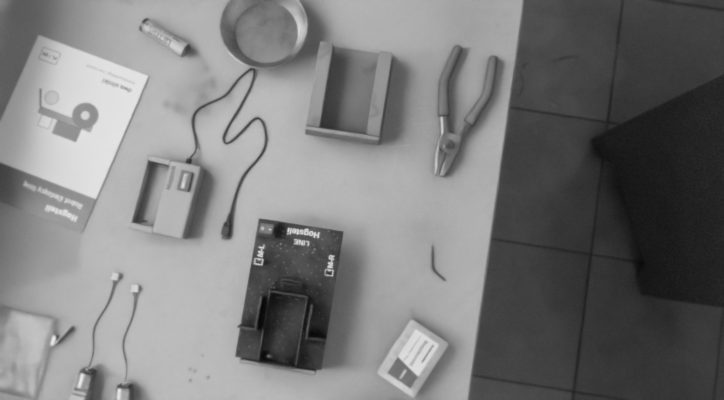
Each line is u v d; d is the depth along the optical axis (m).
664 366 1.501
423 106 0.784
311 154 0.778
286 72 0.787
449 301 0.762
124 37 0.791
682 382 1.498
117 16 0.794
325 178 0.776
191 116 0.782
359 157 0.778
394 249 0.768
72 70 0.785
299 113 0.783
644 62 1.567
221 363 0.755
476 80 0.787
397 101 0.784
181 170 0.752
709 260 1.173
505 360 1.502
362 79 0.782
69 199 0.771
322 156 0.778
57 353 0.756
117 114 0.780
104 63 0.786
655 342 1.506
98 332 0.759
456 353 0.757
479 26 0.793
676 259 1.294
